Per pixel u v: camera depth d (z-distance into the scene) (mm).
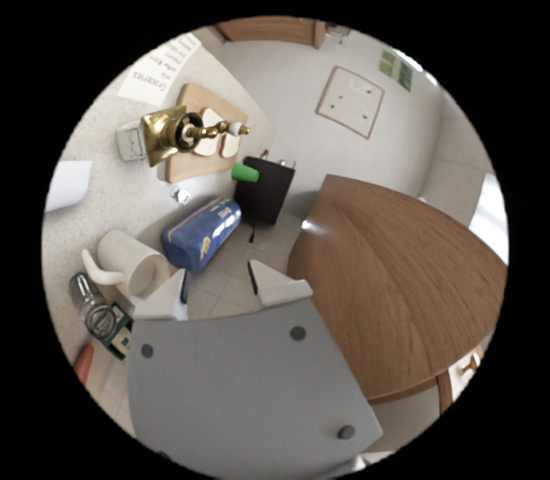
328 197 358
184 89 96
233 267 507
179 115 87
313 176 977
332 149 830
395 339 62
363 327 100
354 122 652
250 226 794
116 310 131
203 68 84
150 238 233
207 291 389
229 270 489
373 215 142
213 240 335
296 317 56
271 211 671
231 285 441
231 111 254
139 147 83
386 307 85
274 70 476
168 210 265
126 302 178
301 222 1126
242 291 438
